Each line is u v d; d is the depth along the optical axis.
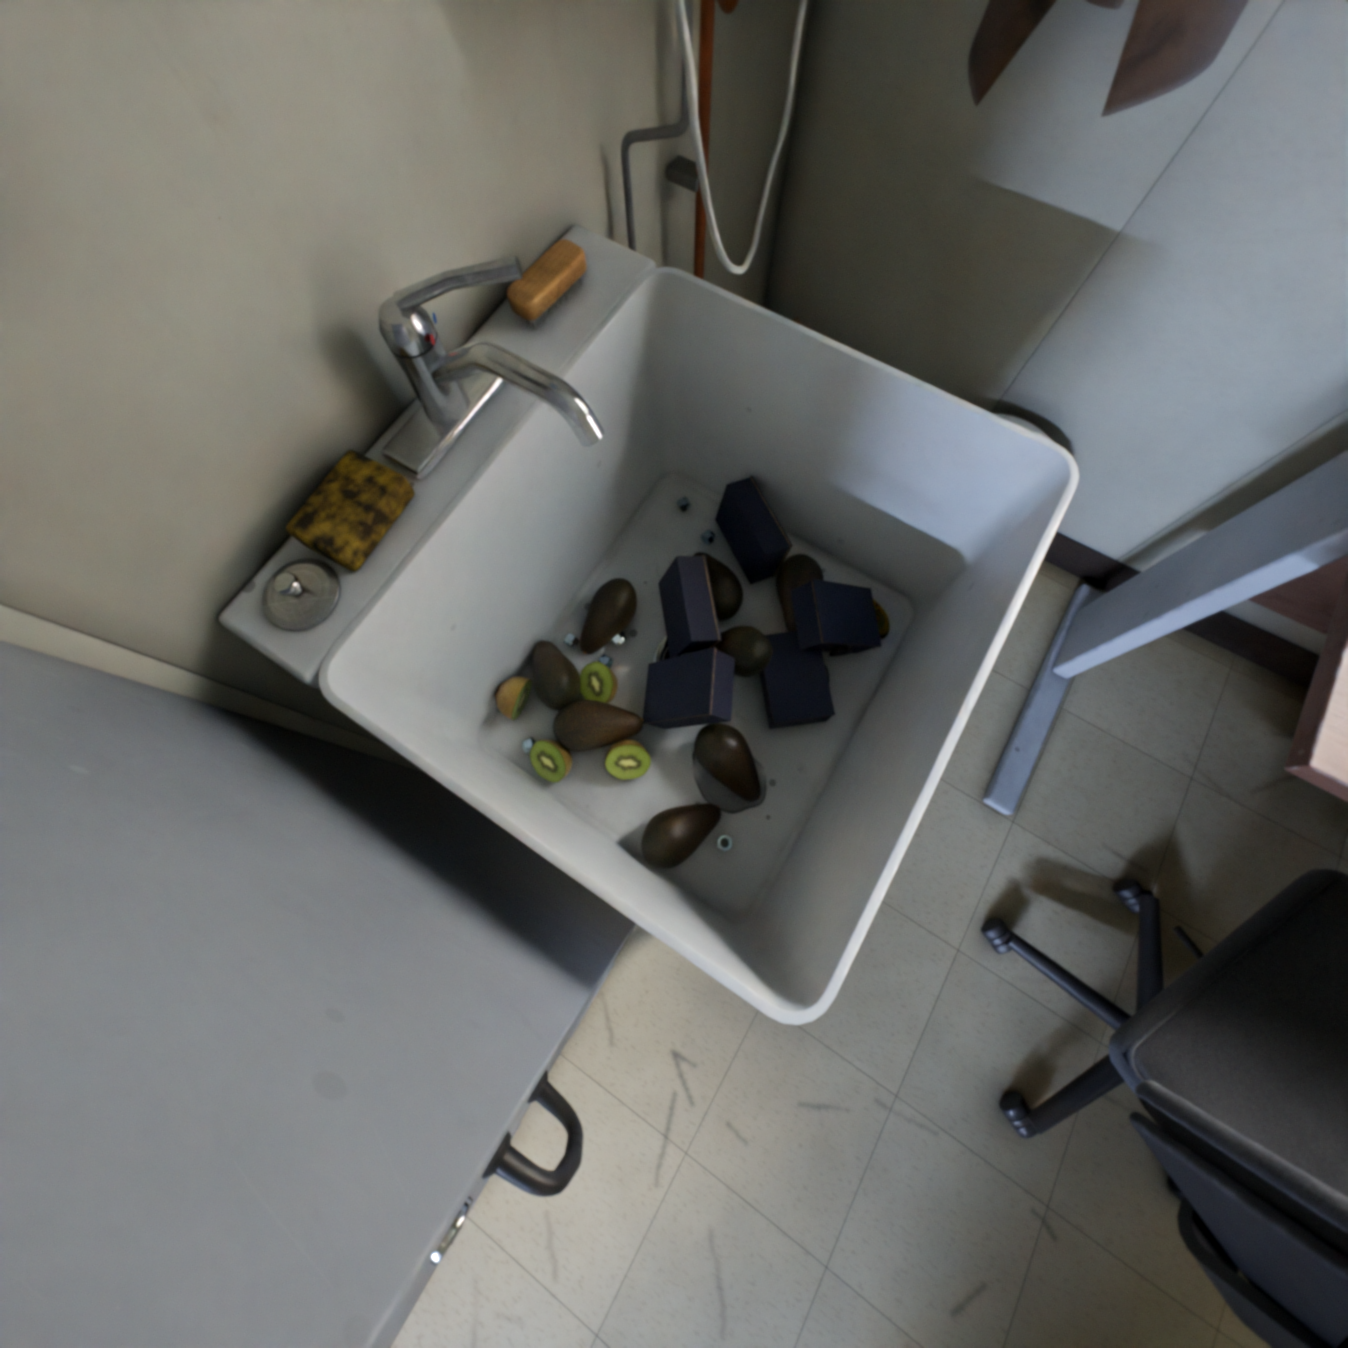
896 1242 1.039
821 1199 1.059
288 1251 0.139
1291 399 0.913
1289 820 1.245
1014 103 0.811
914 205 0.973
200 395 0.405
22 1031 0.149
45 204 0.304
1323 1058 0.712
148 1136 0.144
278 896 0.287
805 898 0.556
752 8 0.727
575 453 0.648
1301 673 1.307
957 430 0.567
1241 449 1.005
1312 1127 0.694
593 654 0.805
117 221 0.329
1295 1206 0.512
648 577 0.839
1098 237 0.877
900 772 0.506
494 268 0.413
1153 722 1.314
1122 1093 1.101
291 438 0.478
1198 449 1.041
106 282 0.337
